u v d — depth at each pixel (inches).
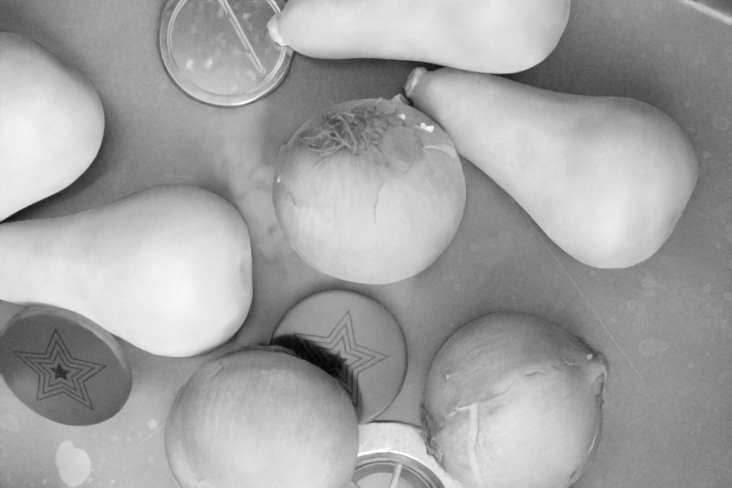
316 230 24.07
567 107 24.69
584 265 26.46
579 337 24.88
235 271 24.53
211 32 26.49
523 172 24.76
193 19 26.48
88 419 26.10
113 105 26.63
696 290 26.41
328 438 23.88
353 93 26.61
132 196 24.92
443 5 24.34
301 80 26.63
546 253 26.47
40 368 25.73
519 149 24.75
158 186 25.07
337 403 24.29
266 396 23.72
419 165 23.89
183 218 24.14
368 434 26.34
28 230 25.33
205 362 24.73
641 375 26.37
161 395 26.43
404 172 23.78
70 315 25.08
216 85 26.45
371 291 26.48
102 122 25.32
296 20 25.59
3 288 25.45
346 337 26.14
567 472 23.94
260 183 26.57
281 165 24.65
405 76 26.61
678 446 26.30
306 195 24.04
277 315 26.48
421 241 24.11
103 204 26.57
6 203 24.98
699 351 26.36
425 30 24.70
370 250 23.95
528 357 23.67
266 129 26.60
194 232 24.07
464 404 23.66
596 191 24.00
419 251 24.22
